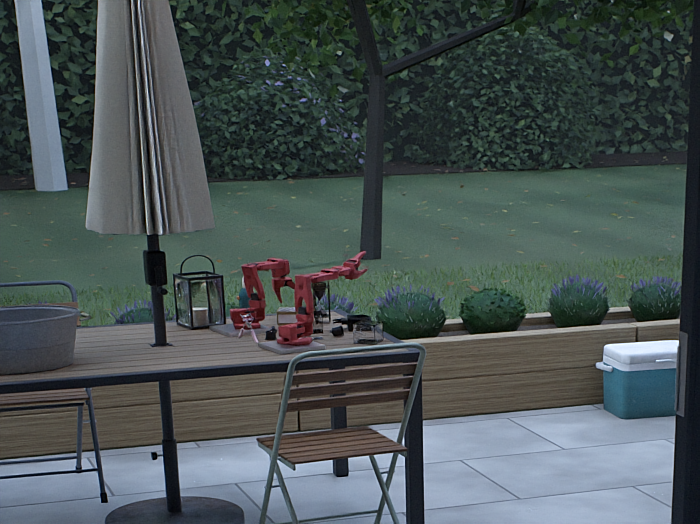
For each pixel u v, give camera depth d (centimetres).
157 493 597.5
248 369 501.3
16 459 645.4
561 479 613.0
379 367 481.5
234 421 675.1
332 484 608.0
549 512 571.7
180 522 544.8
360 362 513.9
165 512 554.1
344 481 611.9
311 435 517.3
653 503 581.7
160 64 493.9
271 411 679.4
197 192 508.9
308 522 561.7
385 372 484.1
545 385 721.7
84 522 563.0
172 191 501.6
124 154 500.4
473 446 661.6
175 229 505.3
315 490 600.2
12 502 587.1
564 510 573.9
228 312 678.8
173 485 550.5
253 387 672.9
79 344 535.5
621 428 689.7
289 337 522.7
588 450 654.4
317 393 480.4
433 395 703.7
